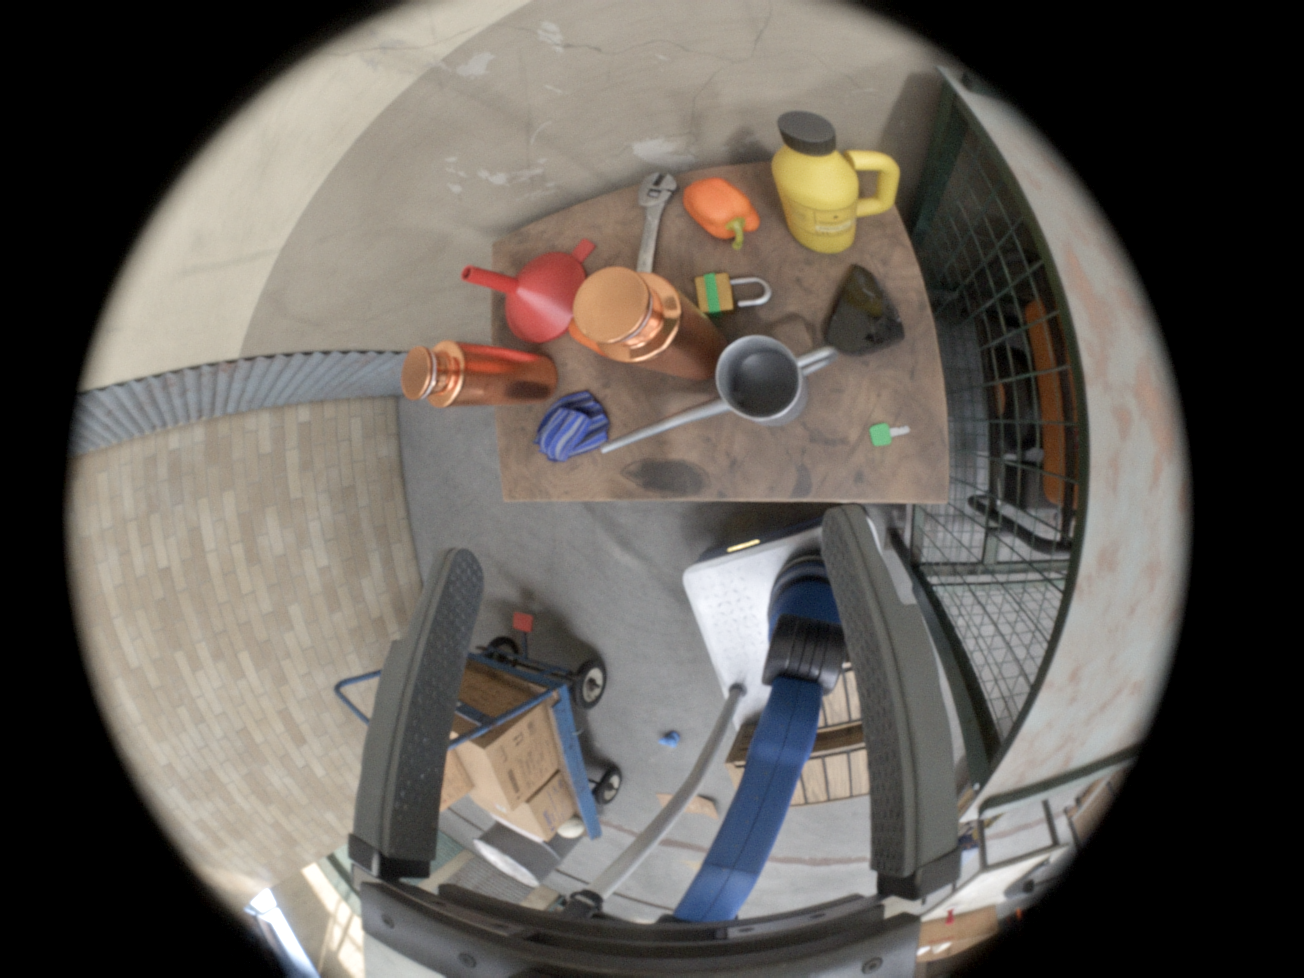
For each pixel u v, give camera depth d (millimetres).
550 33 99
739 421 442
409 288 685
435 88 140
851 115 184
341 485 1665
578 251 475
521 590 1760
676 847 1773
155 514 583
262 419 1176
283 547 1336
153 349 207
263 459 1211
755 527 1232
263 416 1179
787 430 418
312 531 1503
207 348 404
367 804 66
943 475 339
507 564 1765
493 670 1377
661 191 393
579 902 353
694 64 158
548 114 247
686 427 472
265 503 1237
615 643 1581
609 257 462
